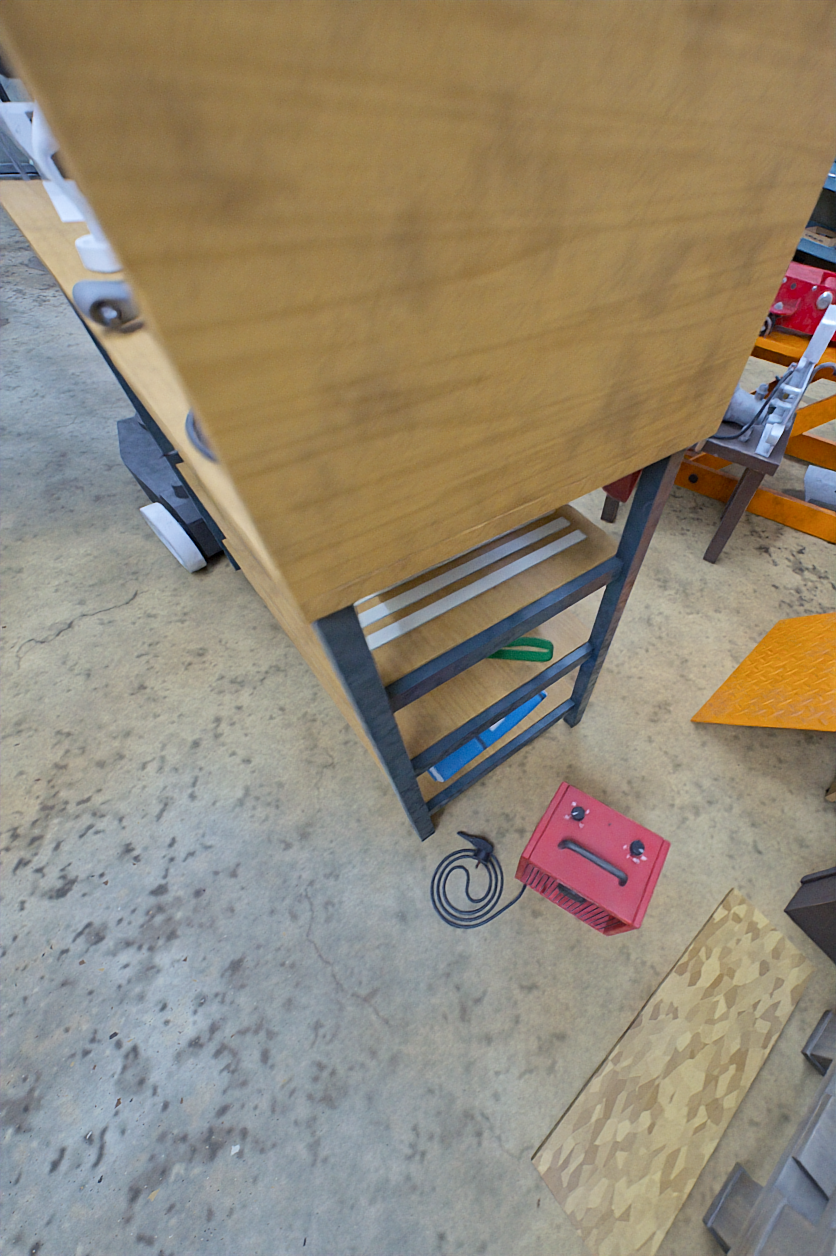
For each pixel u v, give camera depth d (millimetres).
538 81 209
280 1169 729
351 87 172
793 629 1424
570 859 802
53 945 856
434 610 633
